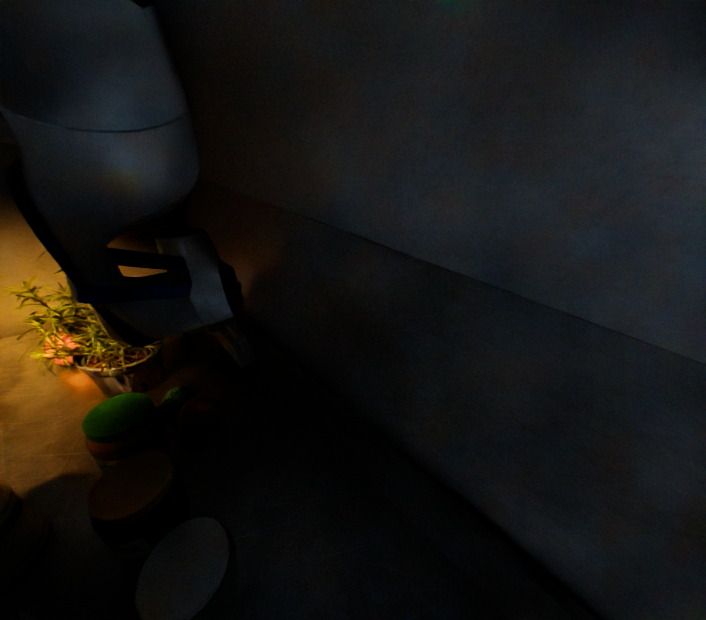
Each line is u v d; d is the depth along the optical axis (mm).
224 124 447
